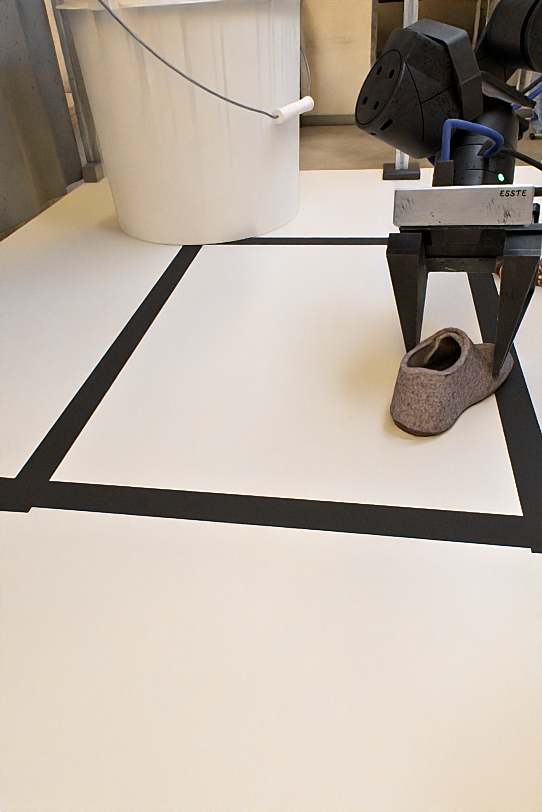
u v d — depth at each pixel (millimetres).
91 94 786
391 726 297
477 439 467
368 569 373
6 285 759
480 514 404
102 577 380
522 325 604
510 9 470
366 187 1000
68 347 622
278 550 390
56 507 433
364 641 334
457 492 422
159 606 360
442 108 460
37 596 372
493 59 510
